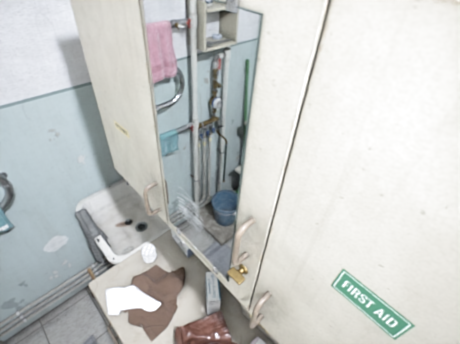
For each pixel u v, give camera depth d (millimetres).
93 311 1866
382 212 264
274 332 551
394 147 231
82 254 1800
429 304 269
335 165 281
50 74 1155
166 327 1009
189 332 999
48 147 1300
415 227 247
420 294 272
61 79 1193
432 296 263
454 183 210
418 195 233
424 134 210
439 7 174
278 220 388
